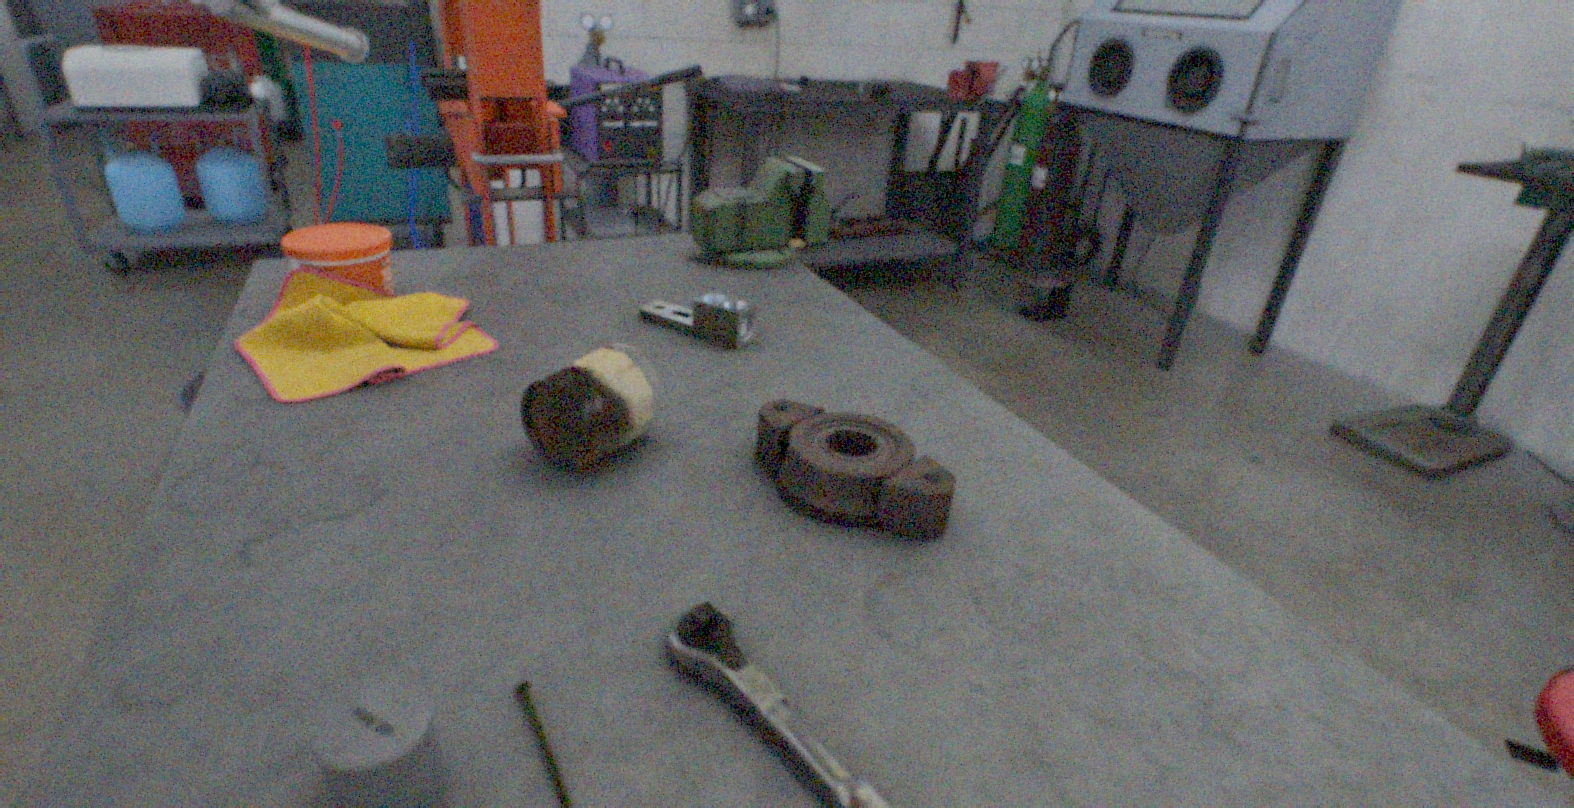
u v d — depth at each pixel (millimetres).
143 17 3656
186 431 663
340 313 810
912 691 457
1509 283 2479
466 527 569
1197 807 400
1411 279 2900
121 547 1850
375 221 3687
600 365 633
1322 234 3165
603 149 2861
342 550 539
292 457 637
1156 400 2857
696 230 1146
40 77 5735
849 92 3376
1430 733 450
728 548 564
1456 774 426
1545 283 2553
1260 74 2591
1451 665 1744
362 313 818
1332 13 2575
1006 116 4365
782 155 3963
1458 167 2294
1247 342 3419
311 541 546
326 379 754
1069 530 606
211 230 3531
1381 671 1716
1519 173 2172
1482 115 2644
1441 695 1664
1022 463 691
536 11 1145
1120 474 2387
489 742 411
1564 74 2444
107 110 3096
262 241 3486
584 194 1306
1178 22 2844
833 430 640
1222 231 3558
